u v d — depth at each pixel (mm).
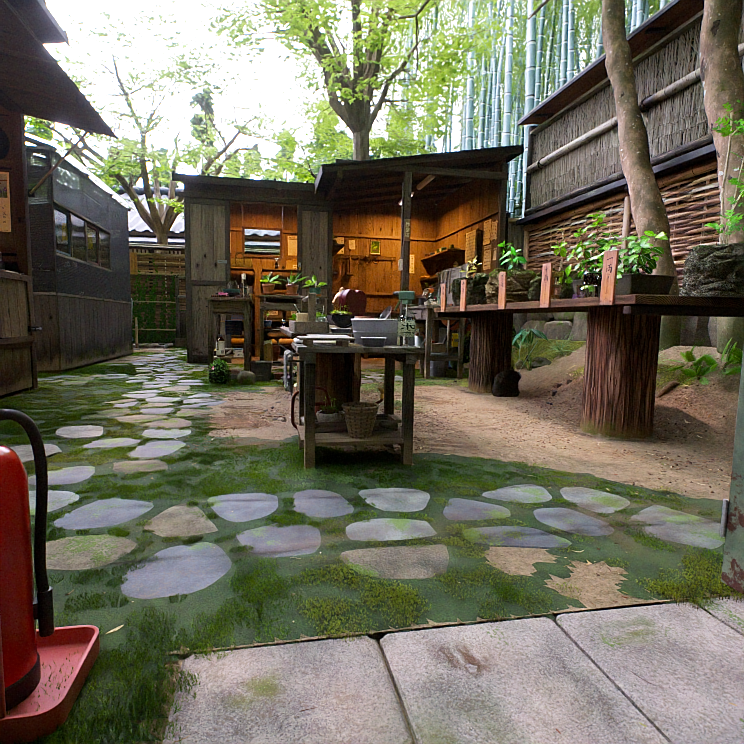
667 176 3801
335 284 8020
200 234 6025
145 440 2270
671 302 2113
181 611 959
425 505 1536
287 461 1988
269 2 7110
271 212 7710
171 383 4265
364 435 1928
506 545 1268
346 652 851
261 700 740
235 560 1165
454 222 7468
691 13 3717
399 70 8632
